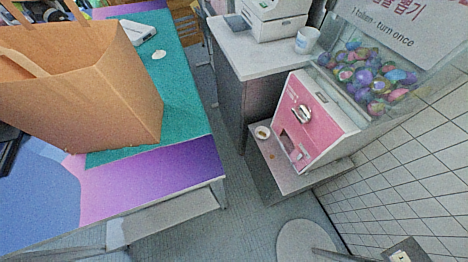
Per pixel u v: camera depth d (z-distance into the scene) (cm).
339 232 107.5
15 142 48.9
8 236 36.8
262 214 116.0
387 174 66.4
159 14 98.4
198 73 201.3
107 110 34.0
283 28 74.1
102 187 42.8
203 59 217.3
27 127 35.1
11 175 44.5
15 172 44.9
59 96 28.3
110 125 38.2
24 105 28.8
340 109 49.6
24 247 35.7
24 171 45.1
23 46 36.8
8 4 30.9
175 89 62.9
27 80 24.7
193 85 63.7
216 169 45.5
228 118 124.8
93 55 41.1
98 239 107.7
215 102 174.9
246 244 106.4
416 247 40.8
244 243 106.7
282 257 100.9
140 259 102.1
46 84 25.9
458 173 47.0
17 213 39.4
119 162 46.6
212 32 93.0
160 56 73.7
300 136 64.6
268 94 80.8
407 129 55.5
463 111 42.8
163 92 61.9
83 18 34.4
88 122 35.7
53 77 25.4
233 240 107.6
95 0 175.5
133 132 42.6
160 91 62.2
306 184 73.2
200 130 52.3
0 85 24.6
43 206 40.2
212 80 194.3
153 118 47.5
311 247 103.2
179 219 93.9
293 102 62.4
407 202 62.3
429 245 59.4
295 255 101.1
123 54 33.7
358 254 96.4
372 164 71.4
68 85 27.1
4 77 35.2
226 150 143.6
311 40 65.9
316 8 72.5
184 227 111.6
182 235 109.0
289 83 61.3
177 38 82.8
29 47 37.2
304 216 115.4
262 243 106.7
